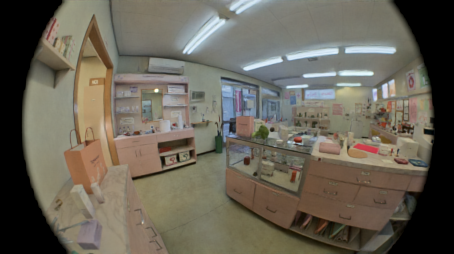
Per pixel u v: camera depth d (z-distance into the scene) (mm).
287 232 747
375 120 2421
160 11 829
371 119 2726
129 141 1518
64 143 224
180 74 2464
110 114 1263
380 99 1910
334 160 505
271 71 3440
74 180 164
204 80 2922
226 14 1075
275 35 1487
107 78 1143
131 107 1807
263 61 2638
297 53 1960
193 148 2430
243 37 1641
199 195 1452
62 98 210
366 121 2946
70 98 291
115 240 107
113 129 1385
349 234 355
